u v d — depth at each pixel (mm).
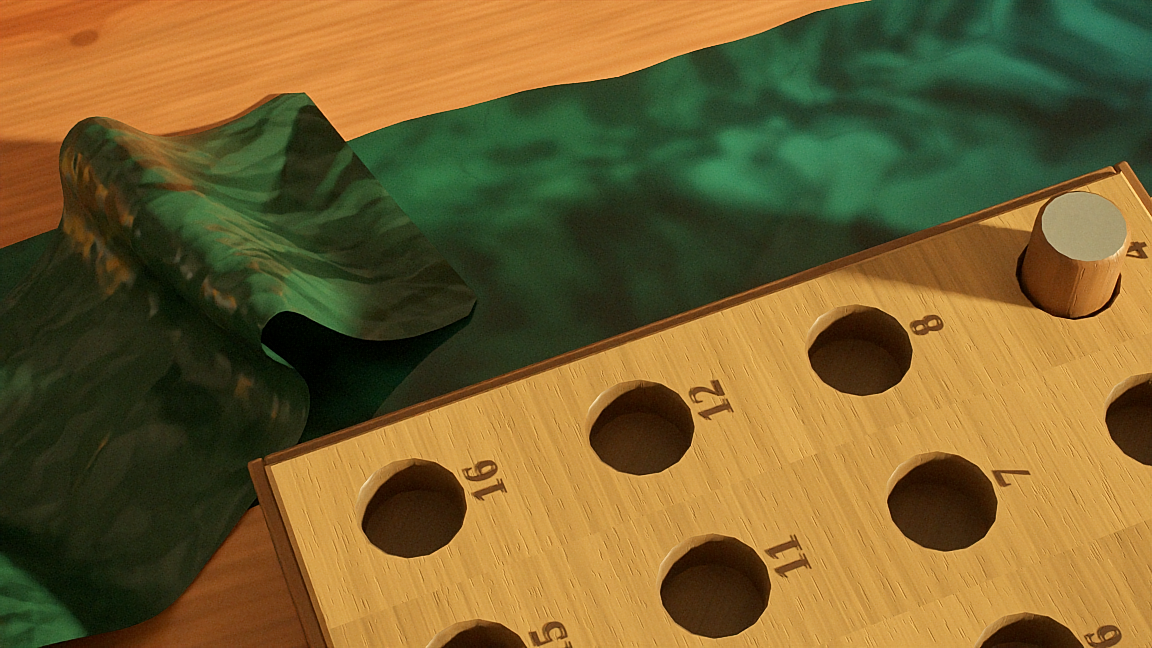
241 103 662
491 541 517
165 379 605
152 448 592
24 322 616
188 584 570
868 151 646
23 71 671
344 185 641
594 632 503
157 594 566
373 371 607
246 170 640
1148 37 668
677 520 519
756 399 537
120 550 575
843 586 508
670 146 649
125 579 567
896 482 532
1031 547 513
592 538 517
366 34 676
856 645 500
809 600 506
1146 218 565
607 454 548
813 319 550
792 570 511
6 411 600
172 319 611
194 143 644
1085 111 653
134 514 581
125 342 612
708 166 644
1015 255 559
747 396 538
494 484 525
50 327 615
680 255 627
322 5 683
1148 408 551
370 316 601
